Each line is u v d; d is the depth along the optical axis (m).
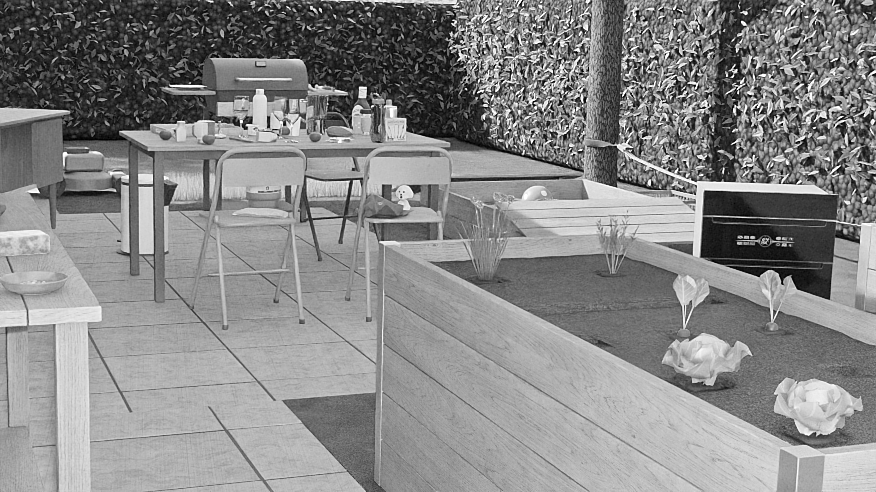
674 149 10.562
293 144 6.452
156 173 6.257
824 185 8.840
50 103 13.561
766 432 2.193
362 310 6.319
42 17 13.395
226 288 6.730
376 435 3.988
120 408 4.681
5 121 7.380
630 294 3.544
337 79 14.600
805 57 8.977
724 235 6.104
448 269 3.826
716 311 3.365
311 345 5.632
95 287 6.665
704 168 10.173
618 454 2.607
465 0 14.419
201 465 4.124
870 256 4.484
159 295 6.359
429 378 3.560
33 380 4.996
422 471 3.637
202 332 5.808
